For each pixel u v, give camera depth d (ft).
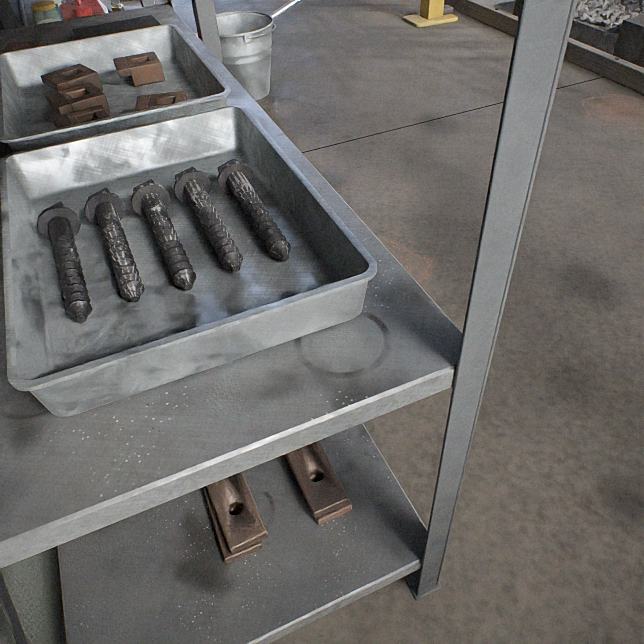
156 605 2.425
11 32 4.083
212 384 1.599
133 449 1.453
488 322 1.502
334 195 2.296
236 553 2.522
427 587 2.747
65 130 2.413
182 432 1.484
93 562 2.572
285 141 2.660
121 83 3.260
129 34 3.345
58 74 3.104
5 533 1.302
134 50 3.401
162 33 3.412
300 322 1.650
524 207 1.271
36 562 2.644
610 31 7.553
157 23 3.879
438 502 2.135
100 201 2.097
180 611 2.403
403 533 2.608
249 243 2.071
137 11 4.332
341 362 1.638
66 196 2.370
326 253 1.945
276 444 1.481
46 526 1.314
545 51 1.022
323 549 2.570
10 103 2.830
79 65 3.192
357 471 2.851
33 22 8.770
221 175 2.212
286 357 1.662
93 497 1.359
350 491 2.773
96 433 1.494
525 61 1.017
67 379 1.390
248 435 1.468
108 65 3.389
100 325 1.787
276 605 2.404
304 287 1.877
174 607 2.416
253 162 2.486
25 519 1.325
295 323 1.644
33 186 2.344
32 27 4.150
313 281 1.898
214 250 2.049
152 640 2.326
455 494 2.155
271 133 2.727
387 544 2.574
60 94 2.908
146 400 1.567
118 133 2.365
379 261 1.971
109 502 1.353
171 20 4.126
